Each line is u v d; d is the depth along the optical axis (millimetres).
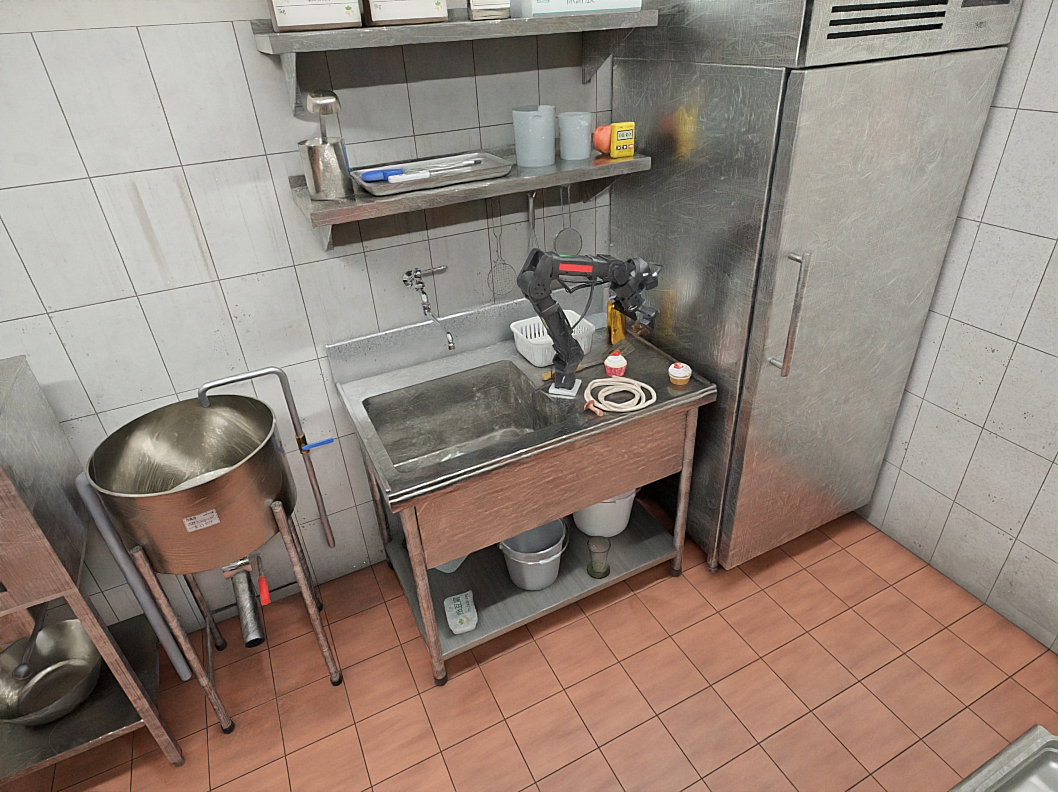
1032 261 1709
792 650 1996
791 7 1320
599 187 1986
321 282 1833
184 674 1935
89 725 1644
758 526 2076
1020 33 1595
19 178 1423
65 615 1940
